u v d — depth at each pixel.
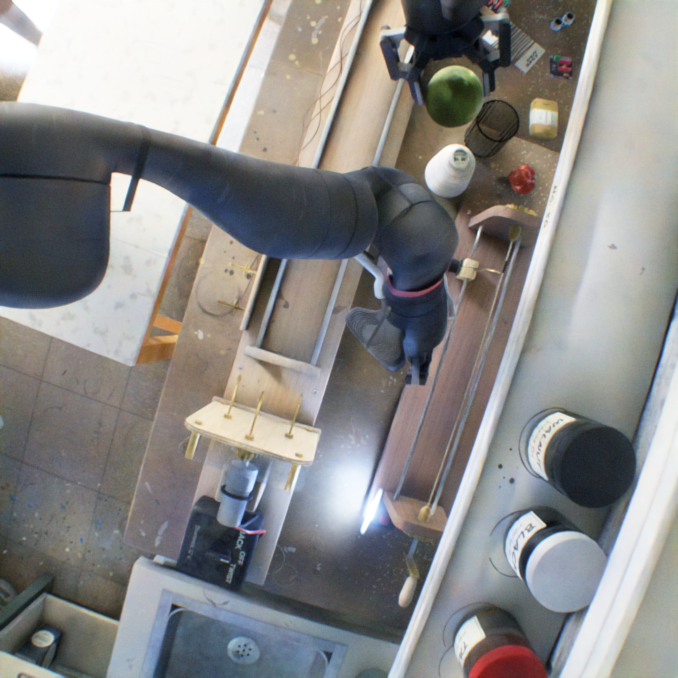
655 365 0.526
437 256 0.456
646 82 0.521
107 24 0.859
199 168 0.317
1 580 1.749
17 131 0.235
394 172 0.472
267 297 0.847
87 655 1.649
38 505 1.751
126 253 0.865
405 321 0.589
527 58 0.853
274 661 1.028
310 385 0.849
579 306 0.526
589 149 0.523
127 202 0.298
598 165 0.523
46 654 1.536
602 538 0.527
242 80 1.718
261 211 0.352
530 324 0.527
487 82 0.574
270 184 0.350
